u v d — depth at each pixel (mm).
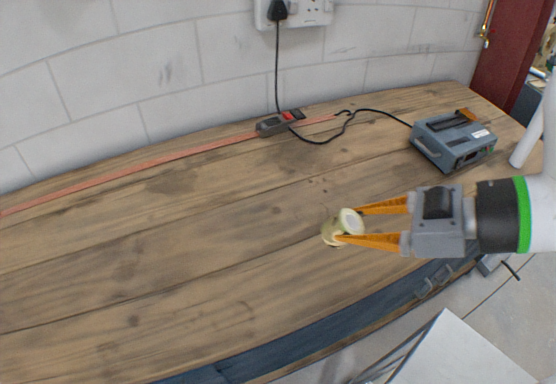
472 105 1070
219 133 901
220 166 796
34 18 506
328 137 884
